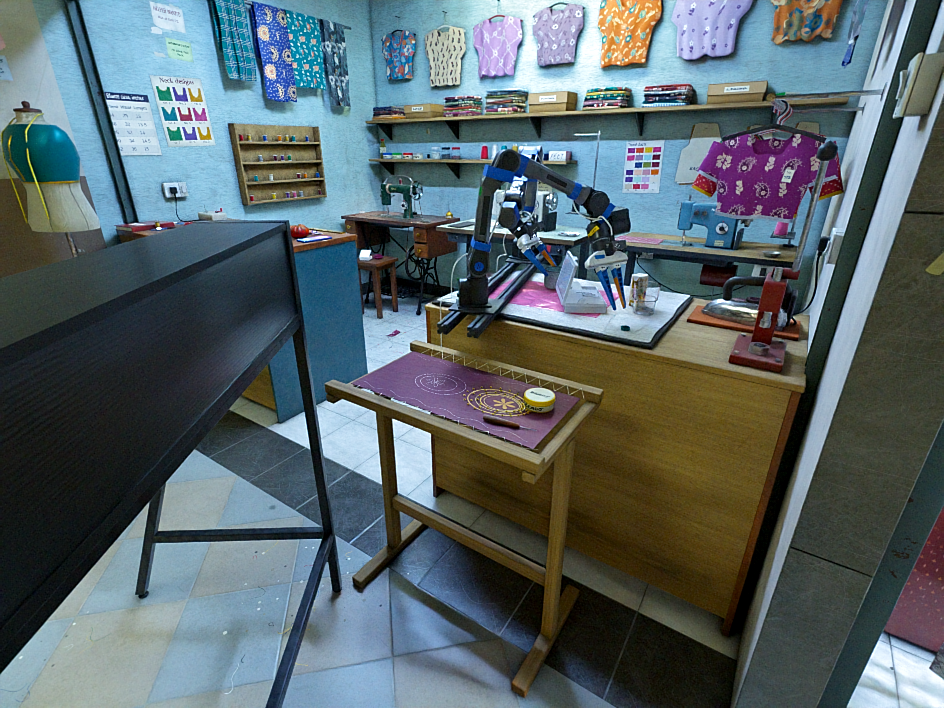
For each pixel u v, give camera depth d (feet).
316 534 4.588
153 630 4.541
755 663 3.294
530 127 11.381
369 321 12.584
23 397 1.363
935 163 2.034
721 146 6.296
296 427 7.819
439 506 6.079
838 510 2.684
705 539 4.255
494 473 5.480
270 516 5.930
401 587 4.963
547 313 4.788
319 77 11.654
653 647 4.360
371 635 4.477
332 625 4.573
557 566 3.981
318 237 7.931
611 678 4.108
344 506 6.088
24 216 7.616
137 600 4.843
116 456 1.728
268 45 10.432
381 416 4.662
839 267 3.280
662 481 4.307
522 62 10.996
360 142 13.508
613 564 4.933
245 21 9.973
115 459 1.723
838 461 2.604
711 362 3.807
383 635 4.477
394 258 12.706
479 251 4.353
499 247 12.930
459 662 4.239
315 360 8.250
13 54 7.520
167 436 2.032
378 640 4.432
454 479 5.908
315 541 5.549
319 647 4.374
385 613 4.687
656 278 10.875
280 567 5.209
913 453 2.405
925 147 2.050
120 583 5.033
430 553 5.376
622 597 4.842
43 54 7.798
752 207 6.320
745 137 6.134
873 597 2.853
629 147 10.297
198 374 2.283
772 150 6.078
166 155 9.561
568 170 11.204
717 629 4.521
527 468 3.086
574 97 10.391
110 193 8.933
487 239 4.390
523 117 11.040
